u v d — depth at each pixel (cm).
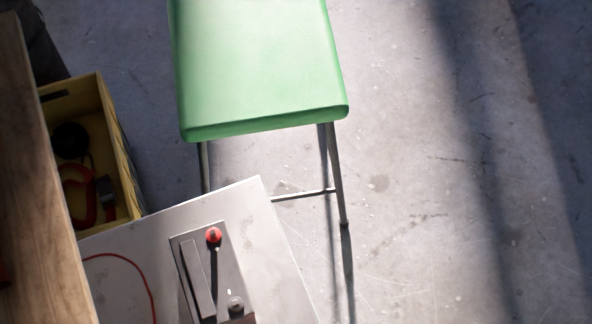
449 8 227.2
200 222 119.9
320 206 198.4
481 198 198.6
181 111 143.2
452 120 209.5
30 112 64.0
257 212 120.6
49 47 175.6
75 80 171.9
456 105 211.7
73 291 56.8
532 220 195.5
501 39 221.7
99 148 181.7
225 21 152.2
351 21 225.4
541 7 227.0
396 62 218.5
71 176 178.3
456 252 191.9
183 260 107.4
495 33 222.8
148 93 215.1
